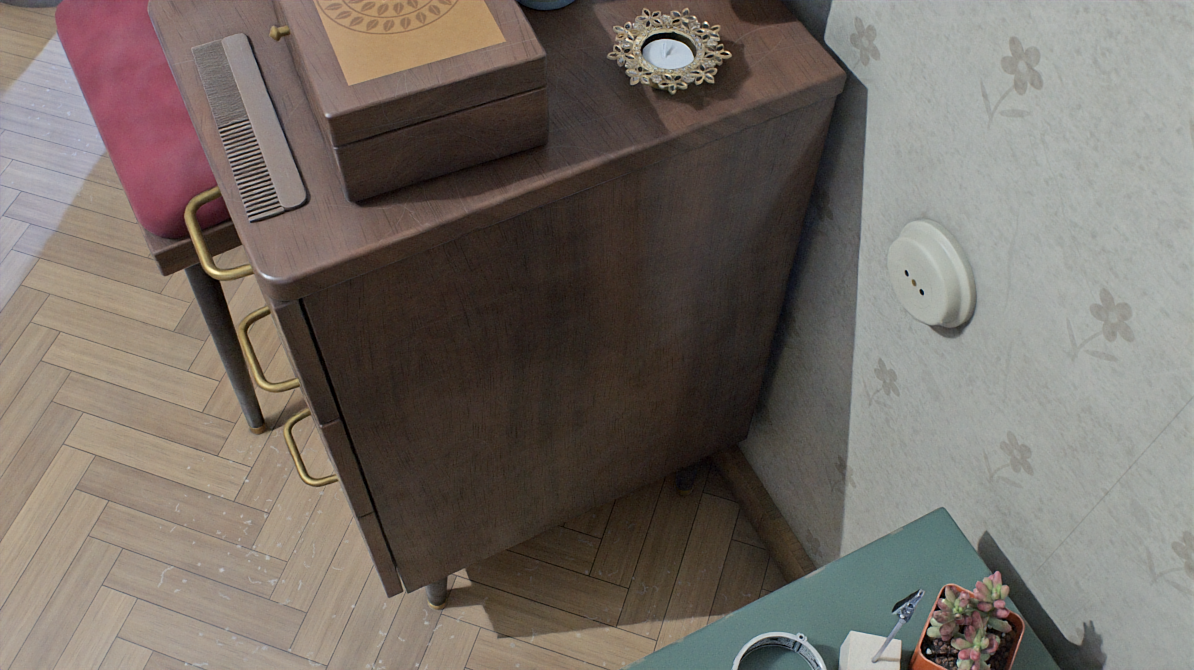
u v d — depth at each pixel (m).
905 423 0.960
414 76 0.674
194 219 0.856
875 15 0.776
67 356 1.513
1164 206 0.600
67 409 1.468
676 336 1.000
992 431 0.840
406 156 0.707
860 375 1.003
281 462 1.429
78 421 1.459
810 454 1.174
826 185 0.930
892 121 0.807
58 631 1.306
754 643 0.781
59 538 1.369
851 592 0.818
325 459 1.432
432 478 0.995
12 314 1.550
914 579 0.823
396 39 0.691
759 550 1.367
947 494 0.939
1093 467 0.743
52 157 1.710
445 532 1.094
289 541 1.370
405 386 0.859
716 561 1.360
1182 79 0.556
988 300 0.783
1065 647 0.858
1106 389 0.702
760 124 0.807
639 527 1.383
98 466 1.423
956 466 0.909
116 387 1.487
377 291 0.753
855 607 0.811
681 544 1.371
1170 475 0.676
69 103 1.772
